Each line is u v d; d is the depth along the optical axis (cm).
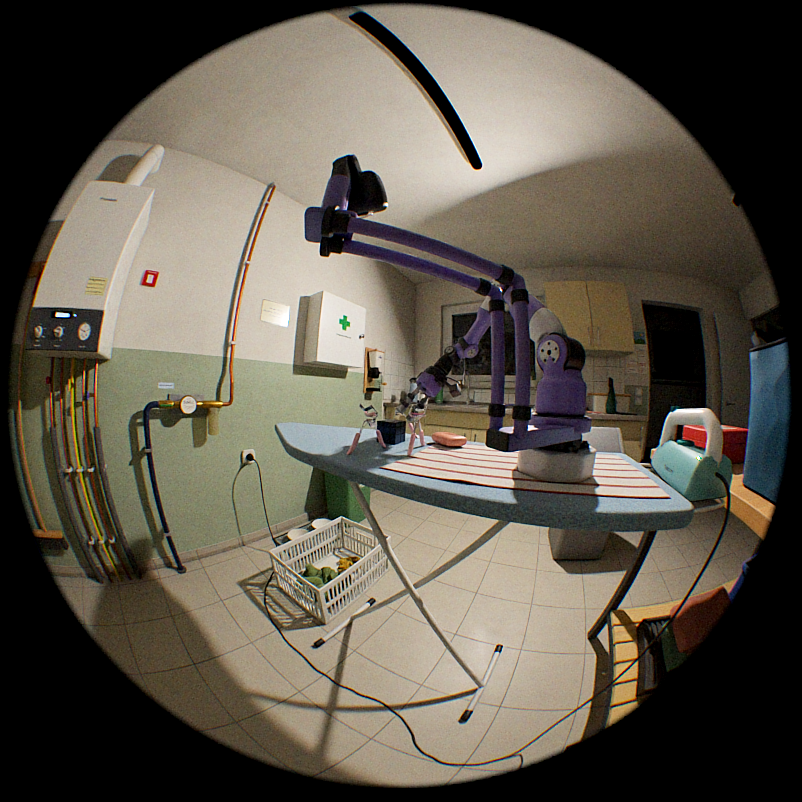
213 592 63.3
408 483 33.3
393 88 43.2
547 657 38.7
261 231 112.4
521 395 24.4
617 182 61.7
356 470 38.6
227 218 90.2
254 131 55.0
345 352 167.7
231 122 41.1
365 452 49.7
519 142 67.4
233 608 59.3
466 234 173.0
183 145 37.7
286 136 66.7
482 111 52.4
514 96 36.2
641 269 136.4
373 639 61.4
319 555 117.6
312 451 47.2
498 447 25.9
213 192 75.5
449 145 81.7
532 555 113.1
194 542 82.6
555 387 32.7
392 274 241.6
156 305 68.8
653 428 224.7
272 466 134.8
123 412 57.8
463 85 37.3
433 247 22.0
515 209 128.6
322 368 169.8
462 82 35.5
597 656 26.6
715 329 80.5
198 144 44.2
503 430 26.6
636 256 122.7
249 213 101.4
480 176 103.6
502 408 28.2
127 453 58.2
